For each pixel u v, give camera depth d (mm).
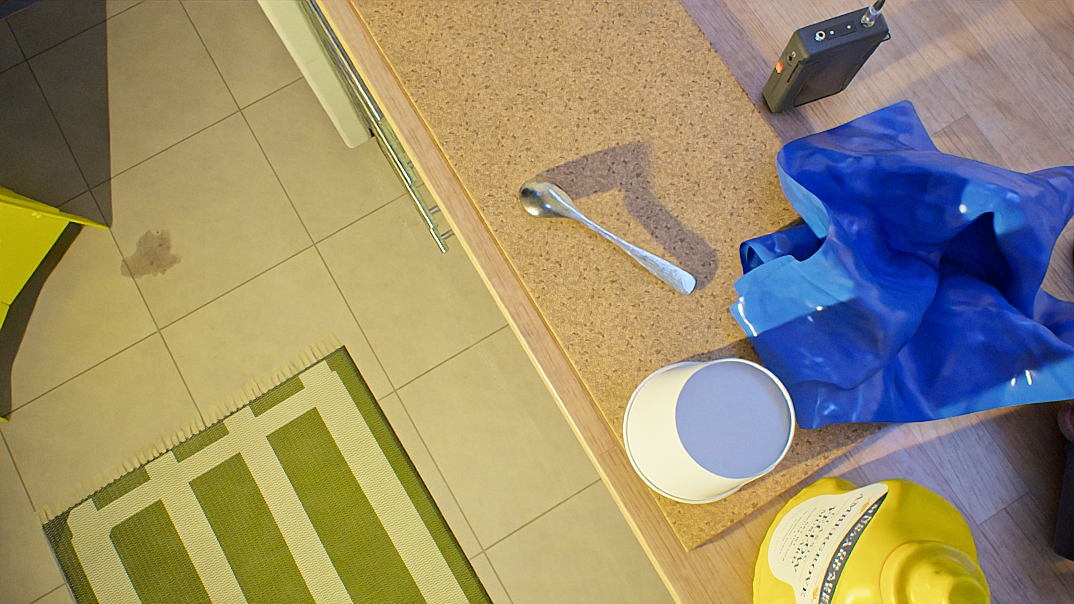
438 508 1367
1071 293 514
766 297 481
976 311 470
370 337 1439
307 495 1371
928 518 342
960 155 537
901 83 549
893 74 551
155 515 1368
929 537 331
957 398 481
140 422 1408
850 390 467
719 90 545
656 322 508
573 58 552
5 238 1282
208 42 1580
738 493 484
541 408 1406
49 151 1530
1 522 1372
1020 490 486
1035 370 452
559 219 525
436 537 1354
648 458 453
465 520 1364
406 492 1371
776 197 527
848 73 517
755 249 499
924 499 352
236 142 1530
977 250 507
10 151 1531
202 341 1441
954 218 448
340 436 1394
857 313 445
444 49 555
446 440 1395
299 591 1336
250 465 1385
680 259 518
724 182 530
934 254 501
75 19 1595
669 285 510
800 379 464
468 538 1357
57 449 1399
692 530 479
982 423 496
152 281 1468
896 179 471
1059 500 484
